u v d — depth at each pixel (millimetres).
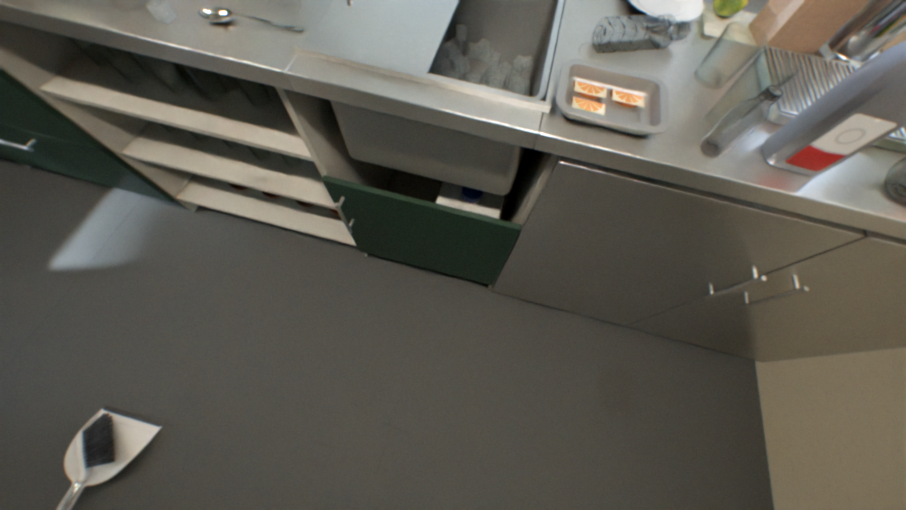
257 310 1288
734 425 1236
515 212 1030
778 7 654
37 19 594
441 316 1329
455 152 740
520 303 1375
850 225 556
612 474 1142
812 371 1125
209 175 1094
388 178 1427
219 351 1217
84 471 999
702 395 1273
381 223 1029
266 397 1166
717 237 683
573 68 583
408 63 578
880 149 585
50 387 1133
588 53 639
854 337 928
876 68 413
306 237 1431
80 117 976
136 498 1026
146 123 1159
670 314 1104
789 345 1090
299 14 627
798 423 1127
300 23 616
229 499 1041
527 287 1207
